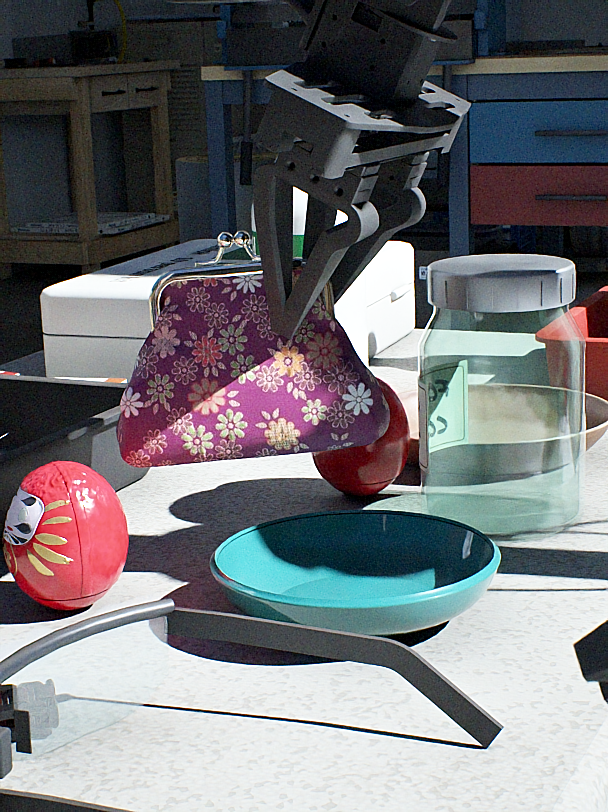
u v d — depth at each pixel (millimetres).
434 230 5863
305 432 719
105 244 6536
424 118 680
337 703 604
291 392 720
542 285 757
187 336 731
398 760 556
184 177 4729
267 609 642
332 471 847
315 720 590
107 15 7451
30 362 1255
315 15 681
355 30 675
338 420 718
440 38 665
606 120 3700
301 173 671
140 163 7438
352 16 675
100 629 579
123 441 733
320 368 719
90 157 6463
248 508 853
